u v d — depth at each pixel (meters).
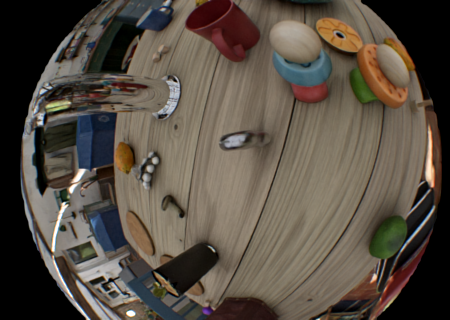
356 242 0.175
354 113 0.159
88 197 1.823
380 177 0.149
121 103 0.206
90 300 0.800
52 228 0.867
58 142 0.984
